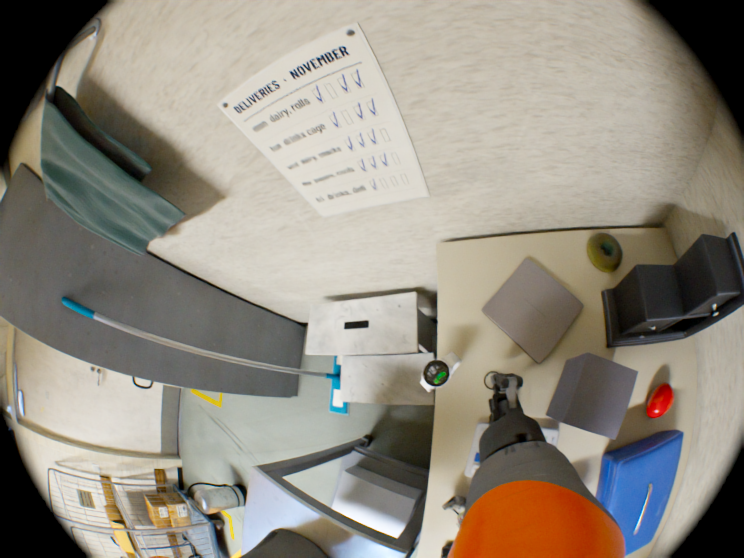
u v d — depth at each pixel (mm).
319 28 150
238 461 1331
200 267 765
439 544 274
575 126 212
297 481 1131
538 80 173
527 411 328
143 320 607
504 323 386
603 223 374
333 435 1174
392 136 295
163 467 1351
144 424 1393
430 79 210
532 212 402
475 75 194
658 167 189
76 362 858
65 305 297
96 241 425
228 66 175
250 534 398
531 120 231
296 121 272
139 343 579
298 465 605
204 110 229
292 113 259
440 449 360
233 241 588
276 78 205
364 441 1002
